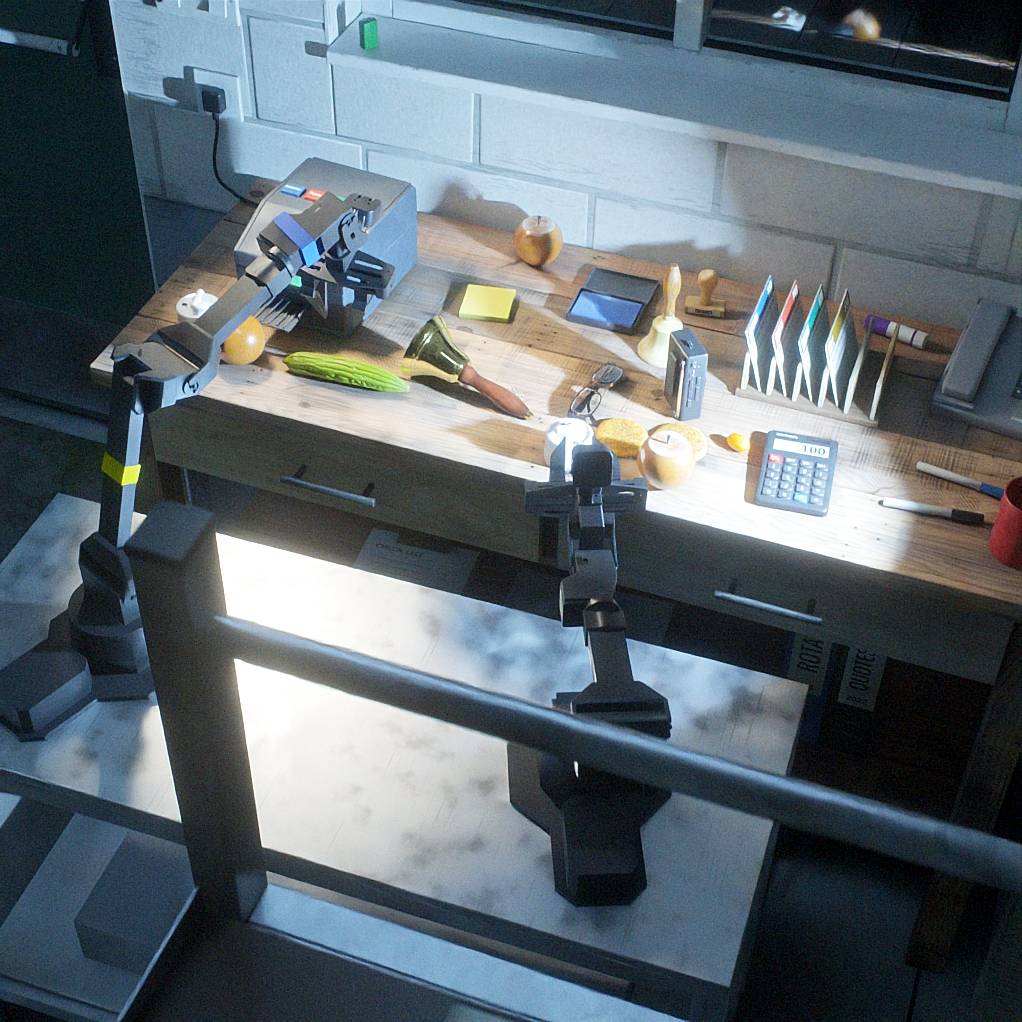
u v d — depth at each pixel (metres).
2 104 3.209
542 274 2.623
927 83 2.467
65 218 3.349
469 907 1.936
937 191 2.409
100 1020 2.480
